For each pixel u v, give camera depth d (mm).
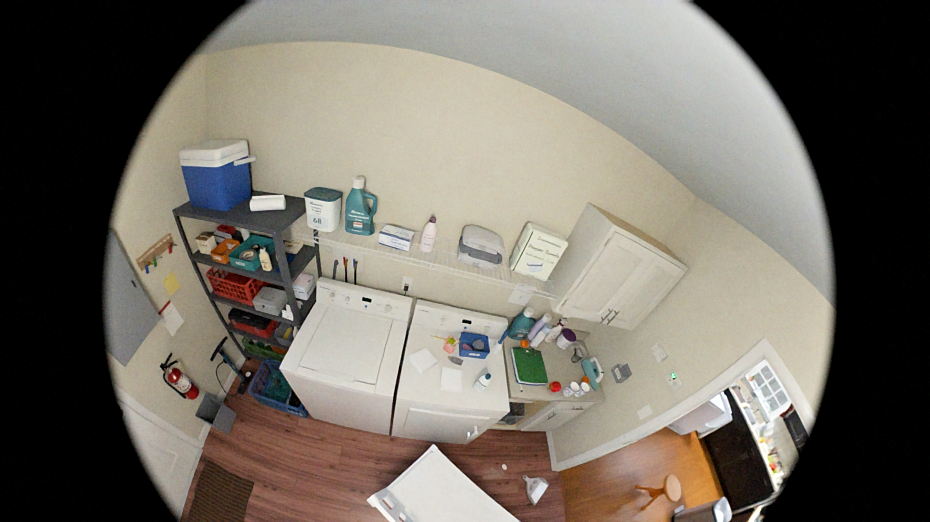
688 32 117
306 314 1399
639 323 1496
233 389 1459
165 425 683
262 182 1053
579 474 1915
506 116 936
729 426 2178
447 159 1080
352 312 1499
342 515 1182
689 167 682
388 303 1516
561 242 1180
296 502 1112
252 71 623
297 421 1555
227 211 853
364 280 1589
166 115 428
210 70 521
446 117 940
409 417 1371
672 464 2151
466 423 1435
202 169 665
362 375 1209
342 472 1419
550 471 1893
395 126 955
